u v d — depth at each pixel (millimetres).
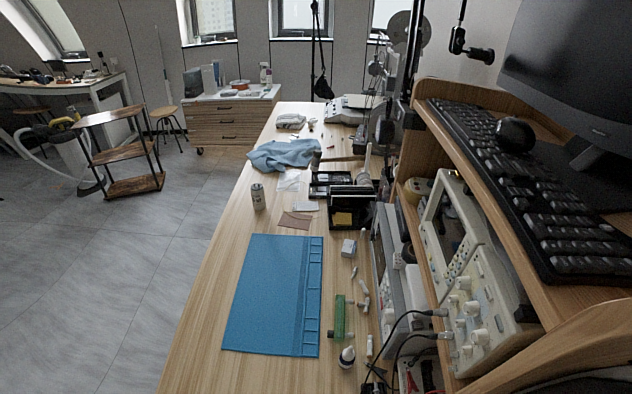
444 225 433
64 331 1158
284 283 686
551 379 197
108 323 1224
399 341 454
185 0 2279
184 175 2398
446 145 394
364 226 837
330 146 1261
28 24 2379
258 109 2308
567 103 340
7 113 2605
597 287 180
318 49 2499
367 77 2664
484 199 286
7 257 1523
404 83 563
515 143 311
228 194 2187
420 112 511
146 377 1038
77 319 1215
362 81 2694
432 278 439
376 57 1512
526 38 416
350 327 596
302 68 2630
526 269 203
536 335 213
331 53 2521
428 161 646
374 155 1227
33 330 1156
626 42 276
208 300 635
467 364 282
